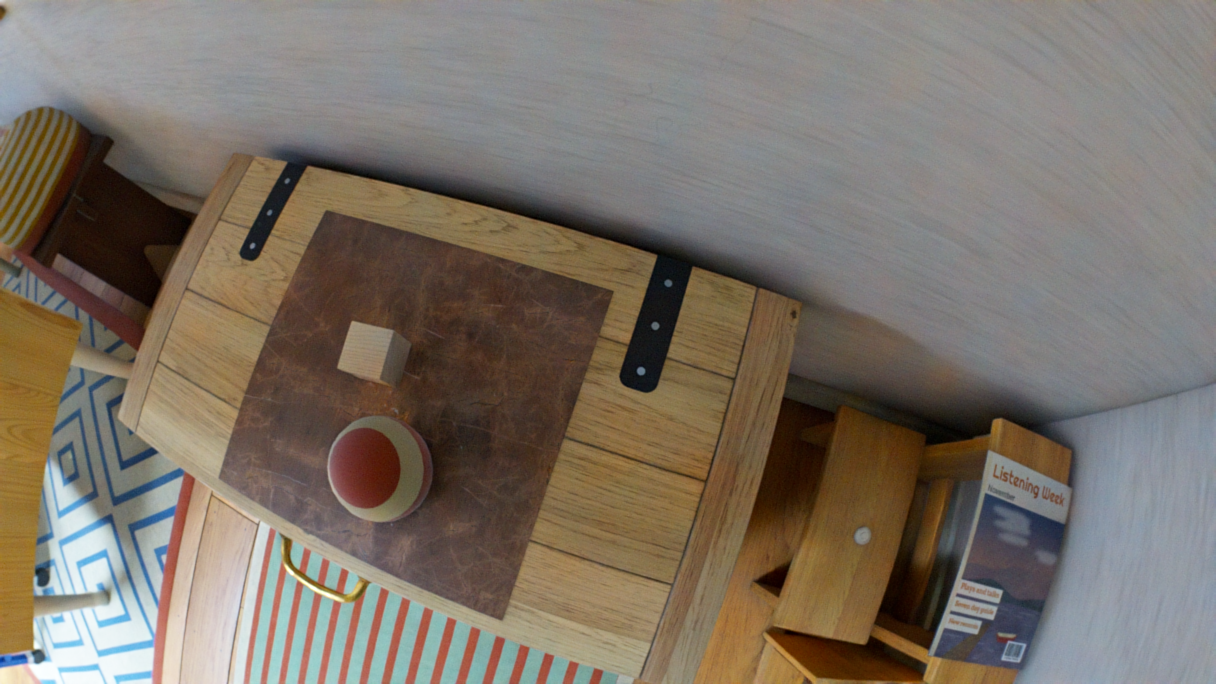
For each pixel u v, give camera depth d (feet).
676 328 1.683
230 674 2.615
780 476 3.084
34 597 1.778
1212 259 0.619
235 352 1.648
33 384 1.785
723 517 1.529
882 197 1.178
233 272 1.733
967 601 1.590
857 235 1.385
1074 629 1.357
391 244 1.752
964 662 1.527
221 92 1.563
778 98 1.005
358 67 1.293
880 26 0.713
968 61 0.681
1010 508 1.685
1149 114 0.495
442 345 1.657
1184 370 1.047
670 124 1.225
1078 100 0.597
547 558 1.494
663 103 1.155
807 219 1.413
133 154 2.590
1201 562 0.791
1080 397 1.664
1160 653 0.807
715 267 1.932
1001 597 1.584
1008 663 1.493
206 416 1.582
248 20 1.102
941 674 1.520
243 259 1.747
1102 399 1.577
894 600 2.853
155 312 1.689
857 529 2.332
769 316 1.697
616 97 1.185
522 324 1.678
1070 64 0.543
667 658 1.412
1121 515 1.348
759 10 0.793
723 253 1.804
